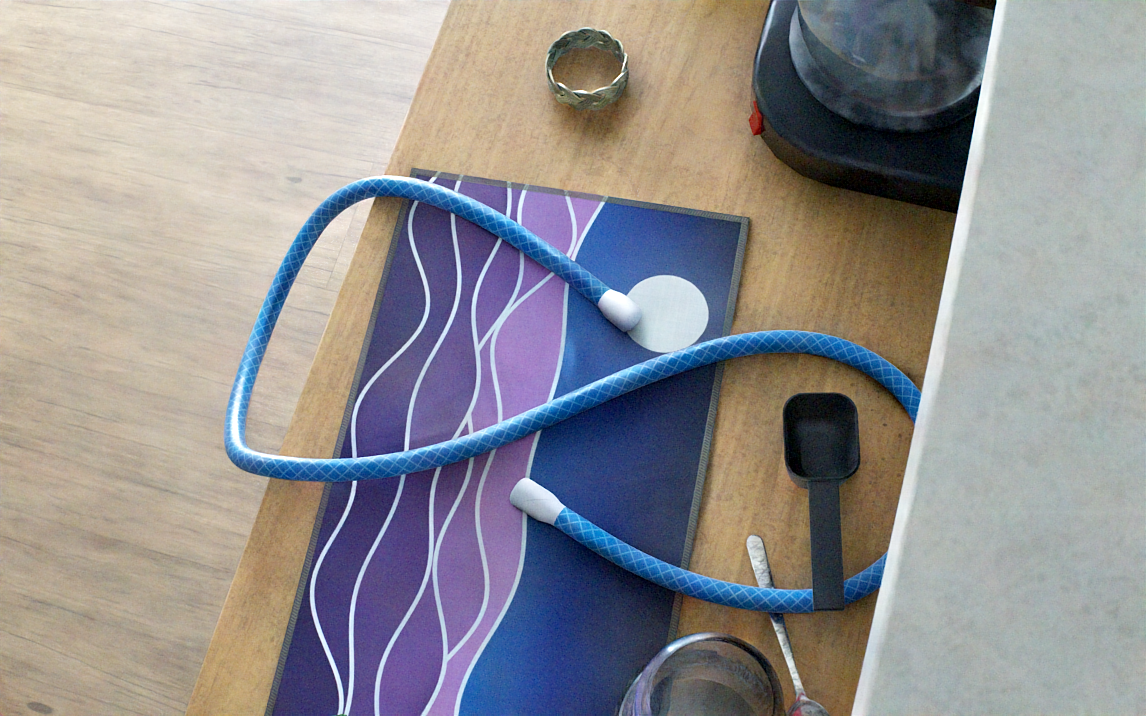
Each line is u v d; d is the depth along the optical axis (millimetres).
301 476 902
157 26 2176
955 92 959
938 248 962
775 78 974
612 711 853
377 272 972
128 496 1890
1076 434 269
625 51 1031
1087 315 278
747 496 902
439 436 923
